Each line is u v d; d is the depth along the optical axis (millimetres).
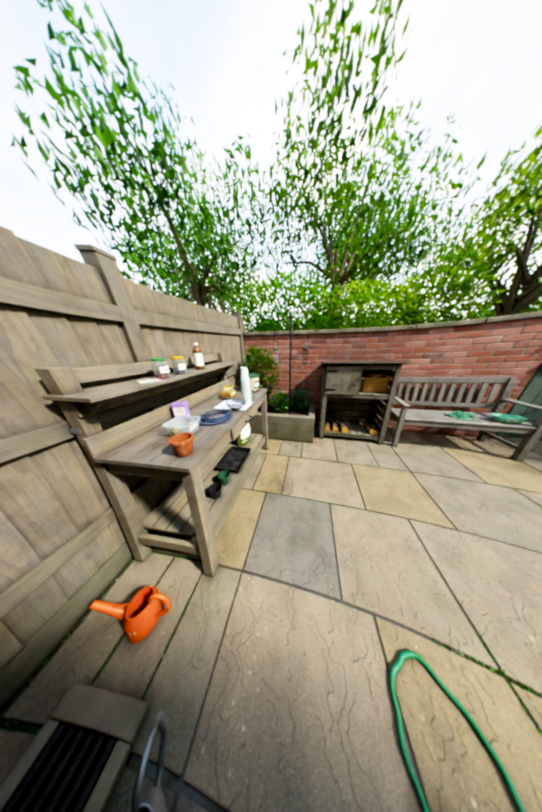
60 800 734
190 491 865
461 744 784
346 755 746
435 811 713
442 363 2358
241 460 1766
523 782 764
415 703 822
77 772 769
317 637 921
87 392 821
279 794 708
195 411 1426
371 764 740
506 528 1438
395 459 2126
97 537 1045
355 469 1963
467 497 1660
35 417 795
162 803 619
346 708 800
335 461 2092
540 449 2377
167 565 1186
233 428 1206
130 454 894
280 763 735
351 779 724
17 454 752
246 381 1479
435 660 901
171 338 1407
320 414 2531
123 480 1022
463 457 2182
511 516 1529
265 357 2538
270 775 724
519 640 988
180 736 775
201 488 906
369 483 1775
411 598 1050
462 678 879
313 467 1999
